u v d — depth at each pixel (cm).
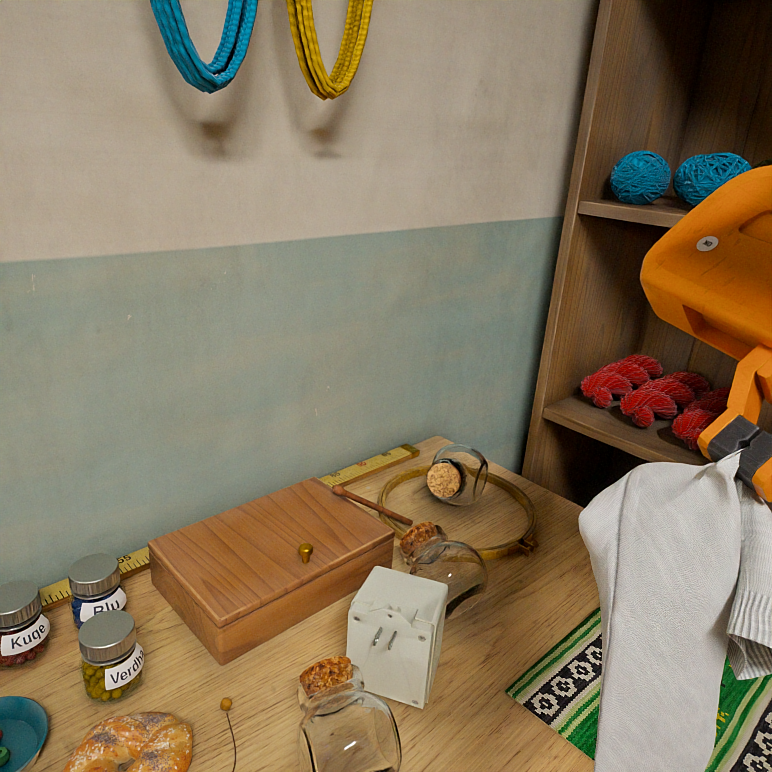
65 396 60.6
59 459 62.2
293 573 62.4
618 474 142.6
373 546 68.1
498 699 56.6
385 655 53.8
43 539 63.7
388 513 78.2
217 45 59.7
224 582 60.6
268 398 77.8
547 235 108.5
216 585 60.1
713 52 110.4
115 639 52.2
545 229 107.5
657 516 24.7
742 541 24.1
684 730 26.0
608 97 95.7
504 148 93.4
